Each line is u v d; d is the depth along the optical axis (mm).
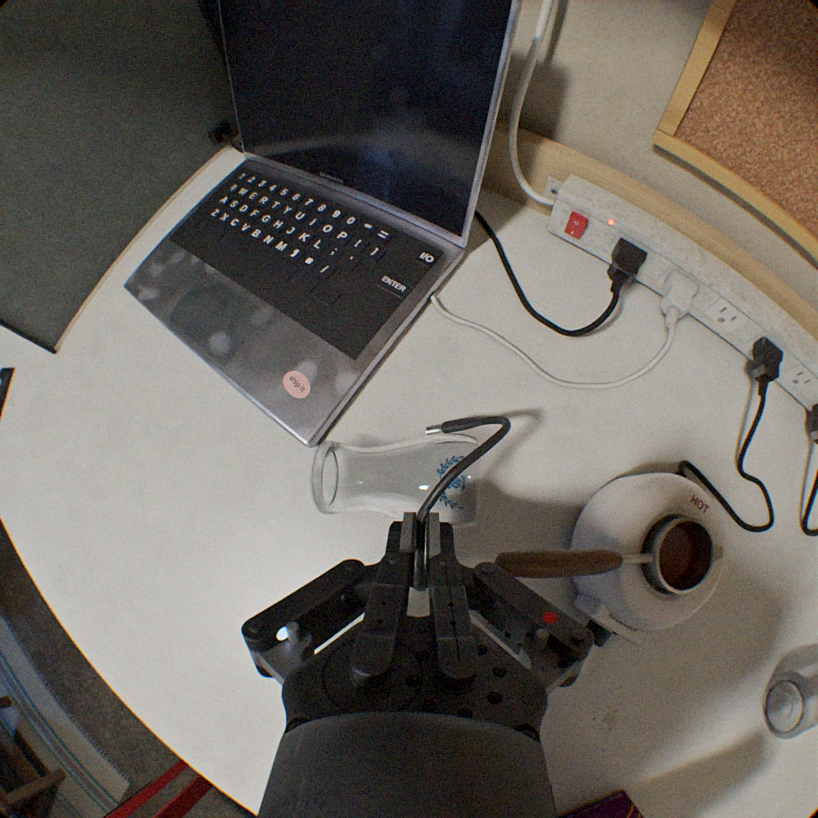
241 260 316
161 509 273
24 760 607
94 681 869
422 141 239
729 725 182
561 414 273
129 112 253
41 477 290
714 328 268
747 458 249
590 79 200
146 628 245
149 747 798
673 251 238
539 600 128
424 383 287
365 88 223
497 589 135
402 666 103
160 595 253
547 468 263
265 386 279
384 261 302
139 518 272
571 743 202
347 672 100
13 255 227
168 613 249
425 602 244
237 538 264
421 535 190
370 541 258
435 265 298
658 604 178
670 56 145
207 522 268
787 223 173
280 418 271
